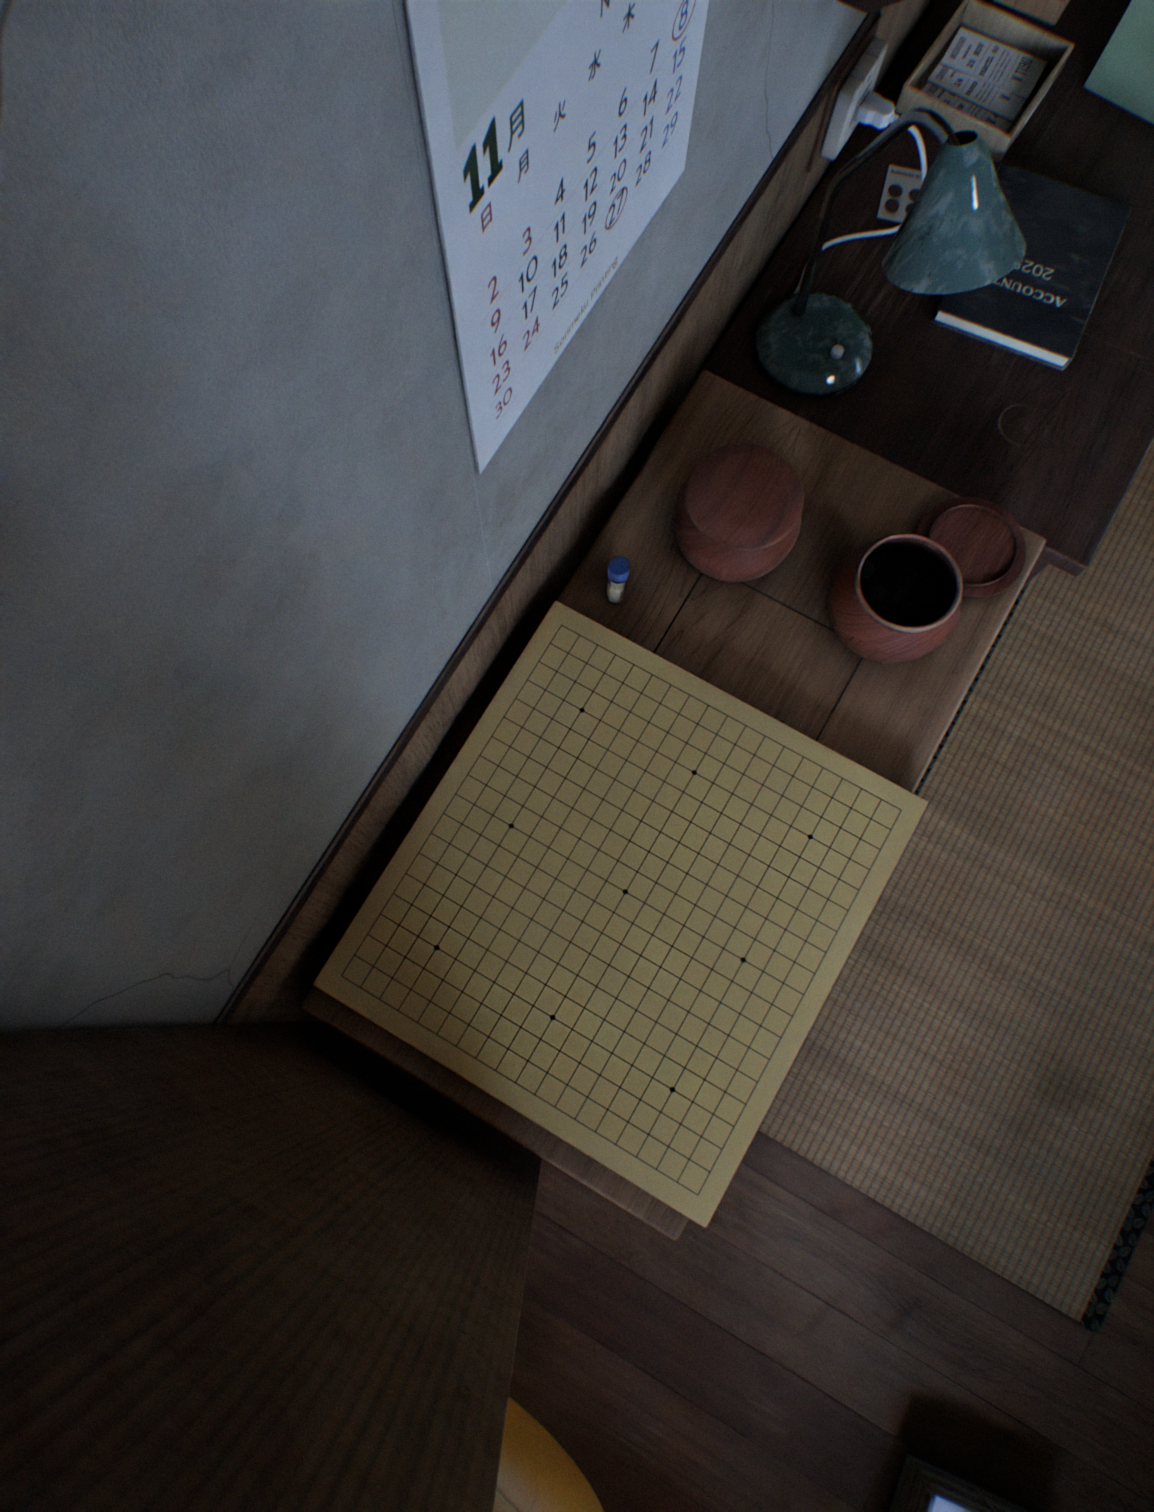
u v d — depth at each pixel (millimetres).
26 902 458
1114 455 1129
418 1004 915
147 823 525
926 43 1261
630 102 594
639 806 954
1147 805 1743
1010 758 1766
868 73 1043
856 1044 1660
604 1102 894
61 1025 557
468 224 494
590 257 666
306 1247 447
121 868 525
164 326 346
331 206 395
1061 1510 1507
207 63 305
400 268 465
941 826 1741
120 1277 328
